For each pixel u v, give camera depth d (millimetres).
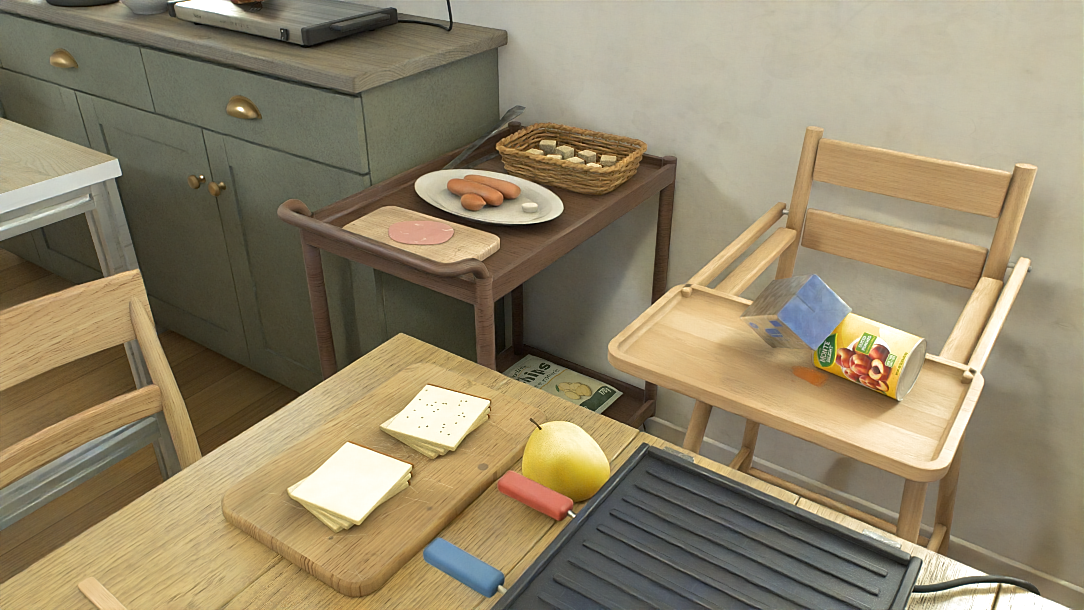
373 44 1733
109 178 1560
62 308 1111
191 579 759
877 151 1305
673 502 682
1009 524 1662
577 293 2057
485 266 1263
